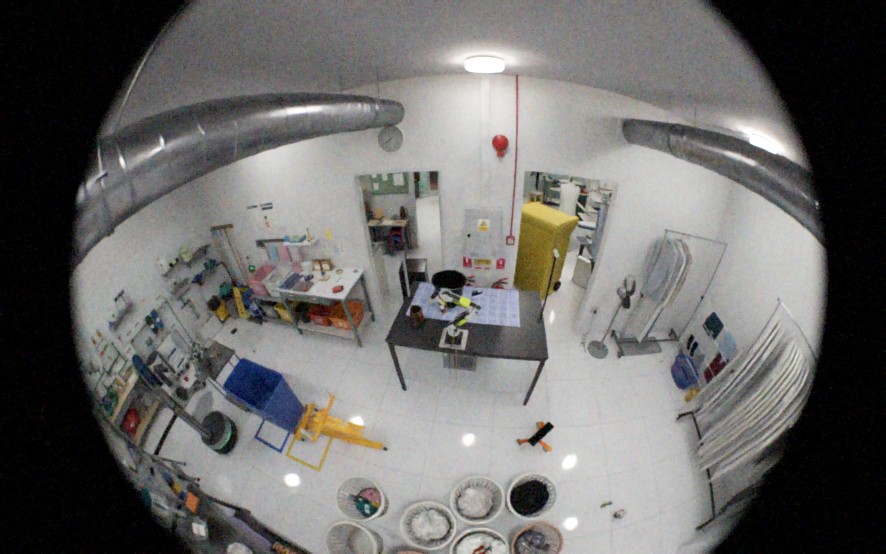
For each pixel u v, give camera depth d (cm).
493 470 183.2
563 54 91.8
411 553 94.1
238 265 346.7
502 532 130.2
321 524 126.4
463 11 55.9
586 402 230.7
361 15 50.9
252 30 33.3
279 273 333.1
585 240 434.6
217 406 205.6
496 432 217.0
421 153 221.5
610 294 276.0
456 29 74.2
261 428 199.3
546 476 143.1
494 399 249.7
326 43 68.3
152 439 111.9
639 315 263.7
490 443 207.4
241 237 317.4
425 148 218.2
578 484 156.2
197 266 302.0
